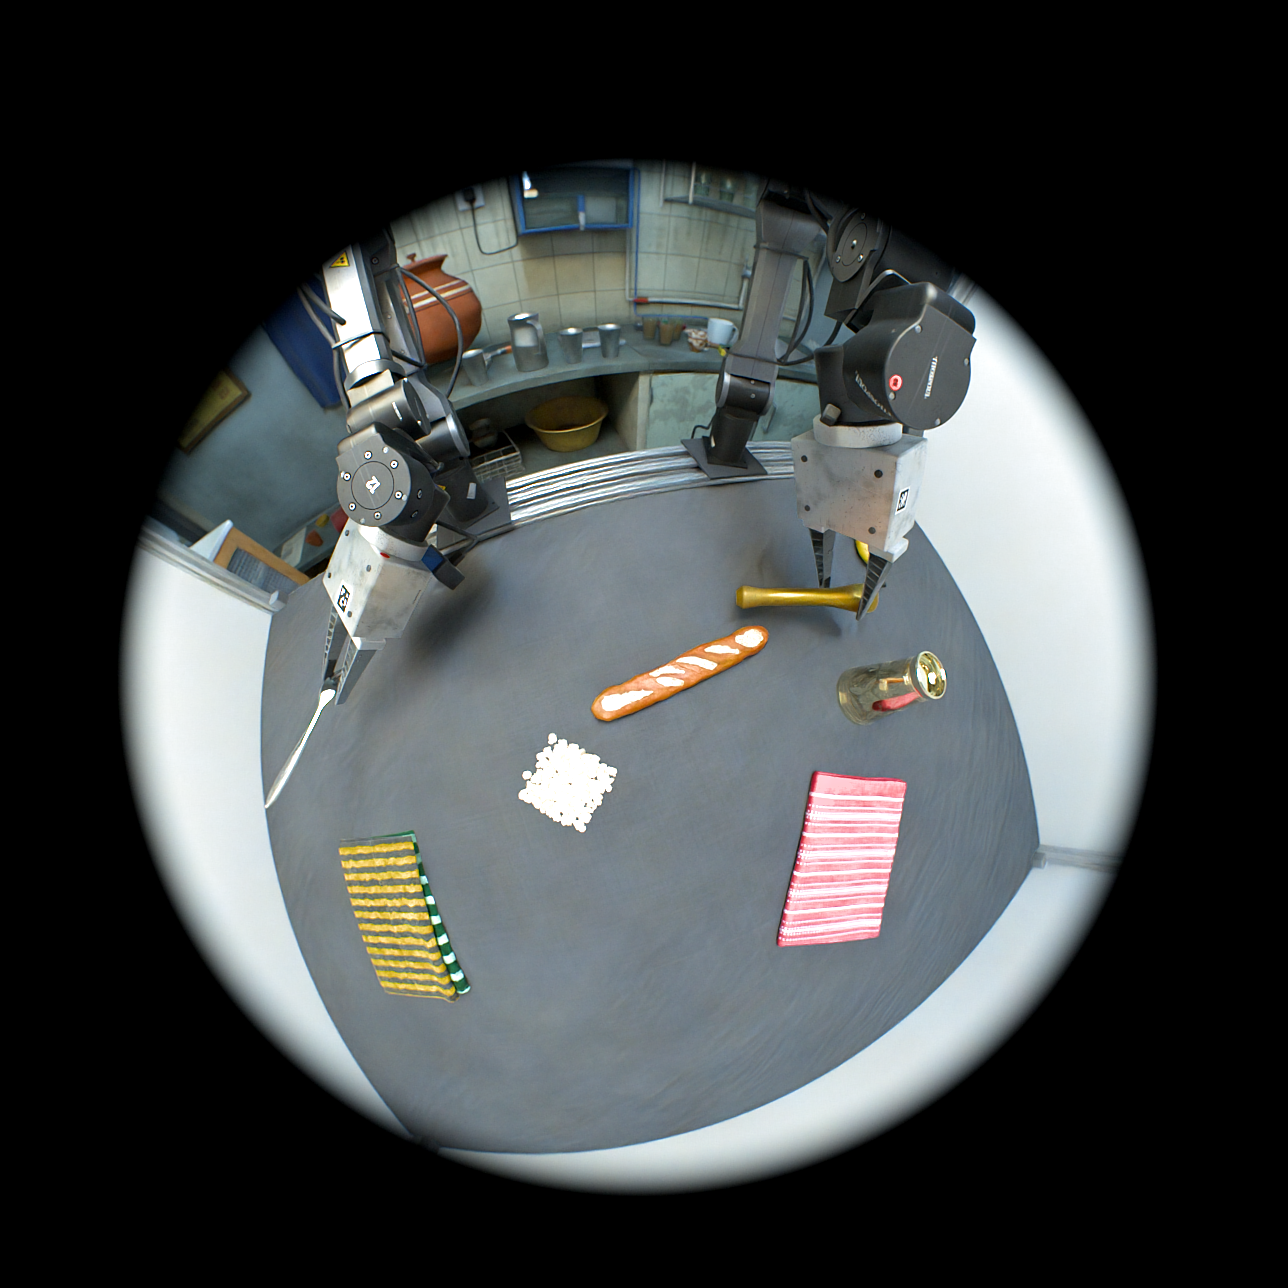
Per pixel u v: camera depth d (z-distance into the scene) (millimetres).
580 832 292
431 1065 168
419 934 225
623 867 283
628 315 715
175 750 128
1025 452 189
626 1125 156
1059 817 238
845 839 286
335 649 234
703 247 460
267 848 229
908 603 400
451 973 219
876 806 295
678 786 310
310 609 351
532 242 364
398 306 122
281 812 256
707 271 558
